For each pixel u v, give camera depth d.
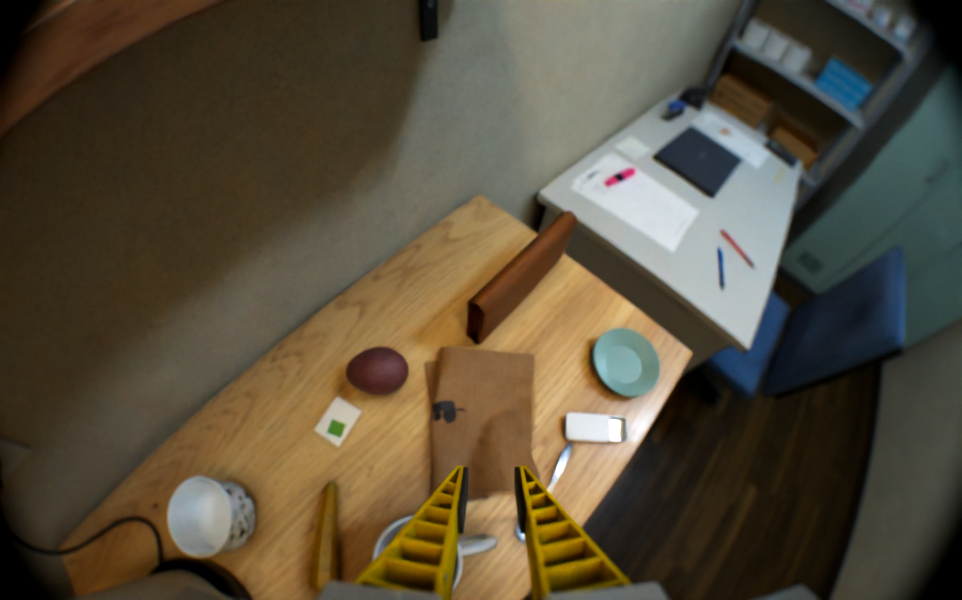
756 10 1.249
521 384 0.435
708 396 1.272
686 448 1.200
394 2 0.273
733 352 0.903
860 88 0.956
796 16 1.142
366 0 0.253
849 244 1.265
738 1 1.138
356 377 0.384
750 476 1.133
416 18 0.302
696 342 0.739
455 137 0.482
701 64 1.318
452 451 0.378
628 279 0.785
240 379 0.416
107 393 0.268
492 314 0.408
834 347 0.641
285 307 0.435
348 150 0.358
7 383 0.162
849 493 1.061
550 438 0.406
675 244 0.757
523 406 0.422
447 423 0.399
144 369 0.299
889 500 0.845
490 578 0.322
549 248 0.435
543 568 0.074
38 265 0.161
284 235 0.363
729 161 0.937
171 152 0.214
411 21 0.301
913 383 1.054
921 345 1.106
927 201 0.861
